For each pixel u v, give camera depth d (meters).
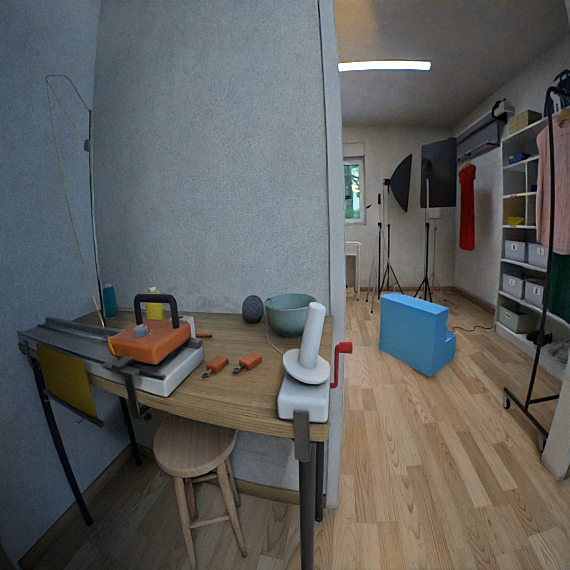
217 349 0.563
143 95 0.794
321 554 0.706
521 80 1.676
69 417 0.766
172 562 0.655
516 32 1.240
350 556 0.685
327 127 0.666
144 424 1.062
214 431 0.697
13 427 0.517
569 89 0.958
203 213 0.808
